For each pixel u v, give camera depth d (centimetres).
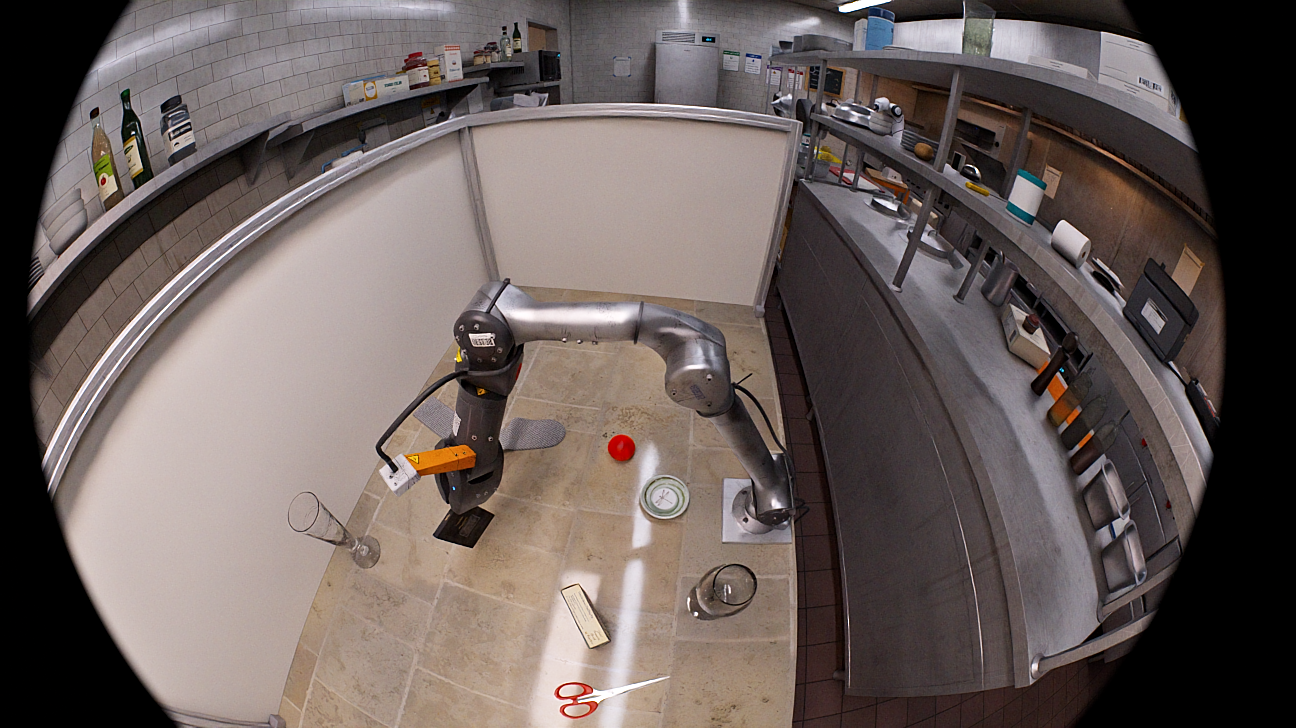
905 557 65.9
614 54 388.0
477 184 98.3
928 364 74.3
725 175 89.1
